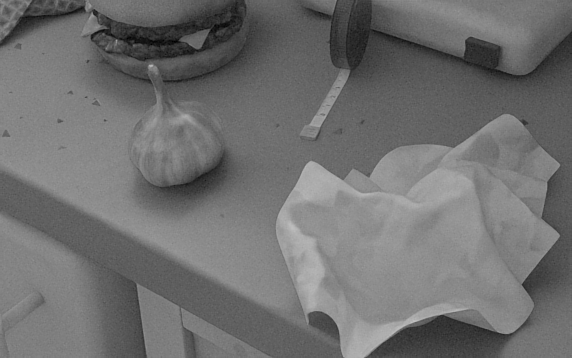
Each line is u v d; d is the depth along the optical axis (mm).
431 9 889
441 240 712
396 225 704
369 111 867
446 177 726
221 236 779
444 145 837
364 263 715
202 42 885
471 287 718
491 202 730
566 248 760
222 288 750
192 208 799
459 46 887
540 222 727
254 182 815
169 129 793
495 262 707
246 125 860
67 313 887
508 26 865
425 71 899
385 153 833
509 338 708
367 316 716
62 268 862
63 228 825
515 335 709
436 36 894
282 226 721
